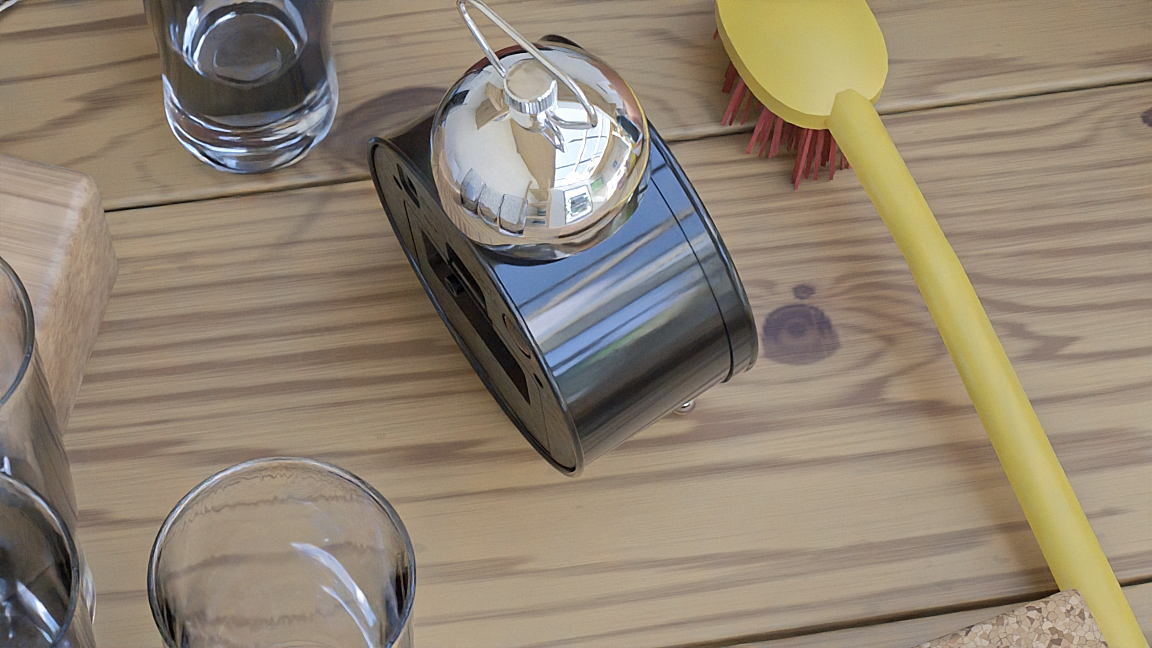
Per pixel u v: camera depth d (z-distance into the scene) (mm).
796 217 800
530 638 735
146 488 766
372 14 846
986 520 745
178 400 780
